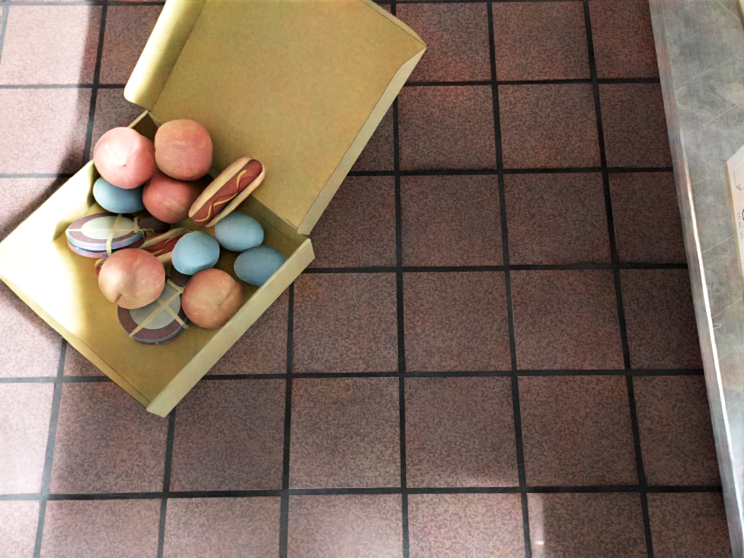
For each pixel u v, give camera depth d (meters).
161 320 1.028
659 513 0.971
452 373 1.031
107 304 1.058
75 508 0.974
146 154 1.006
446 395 1.019
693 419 1.008
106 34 1.202
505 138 1.143
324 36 0.950
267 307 1.054
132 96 1.015
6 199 1.112
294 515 0.971
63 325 1.050
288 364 1.036
